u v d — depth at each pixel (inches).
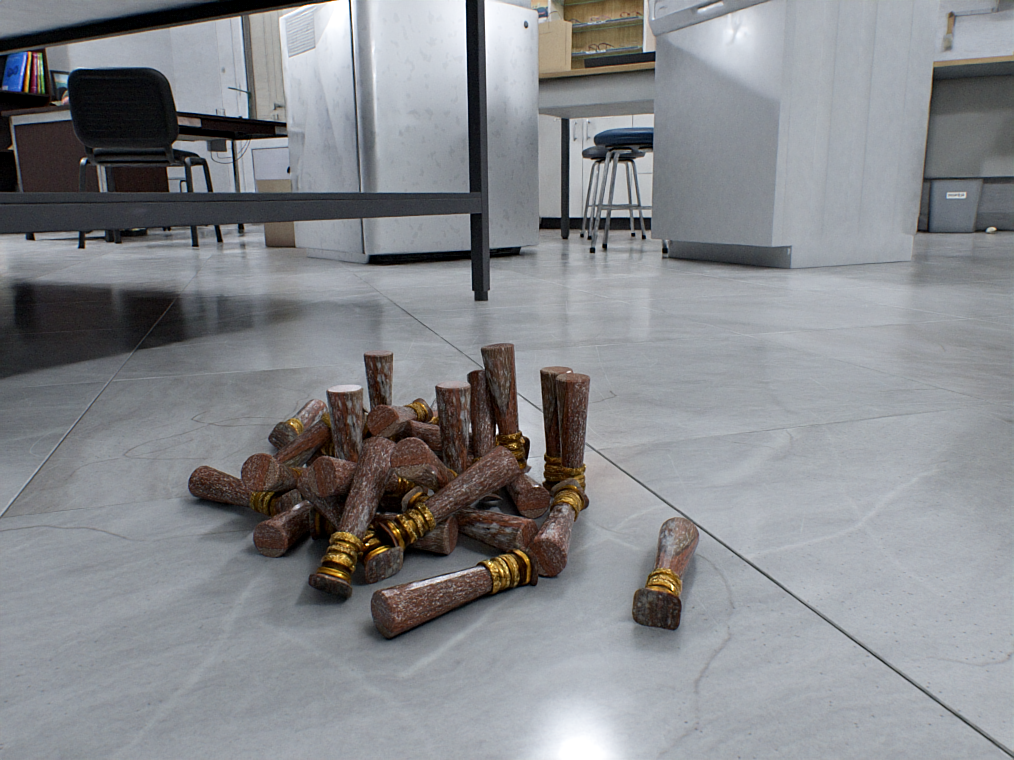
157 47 286.59
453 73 104.47
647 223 204.16
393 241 104.34
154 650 15.26
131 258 123.43
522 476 21.98
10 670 14.67
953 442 27.32
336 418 20.37
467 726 12.95
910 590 17.18
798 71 87.18
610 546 19.55
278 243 149.94
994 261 98.55
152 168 183.30
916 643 15.16
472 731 12.83
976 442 27.29
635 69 128.35
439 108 104.20
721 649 15.05
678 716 13.13
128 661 14.91
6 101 241.75
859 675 14.19
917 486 23.26
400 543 18.03
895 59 92.84
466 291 73.72
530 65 113.17
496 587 16.89
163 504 22.64
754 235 92.78
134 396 35.37
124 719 13.23
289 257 121.28
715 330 50.66
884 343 45.57
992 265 93.21
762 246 96.04
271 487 19.21
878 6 90.17
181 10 75.88
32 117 179.28
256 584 17.84
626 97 131.39
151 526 21.11
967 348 43.80
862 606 16.54
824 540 19.72
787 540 19.74
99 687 14.12
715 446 27.21
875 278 80.45
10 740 12.75
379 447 18.58
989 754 12.15
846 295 67.29
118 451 27.56
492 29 107.16
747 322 53.68
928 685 13.86
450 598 16.13
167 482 24.44
